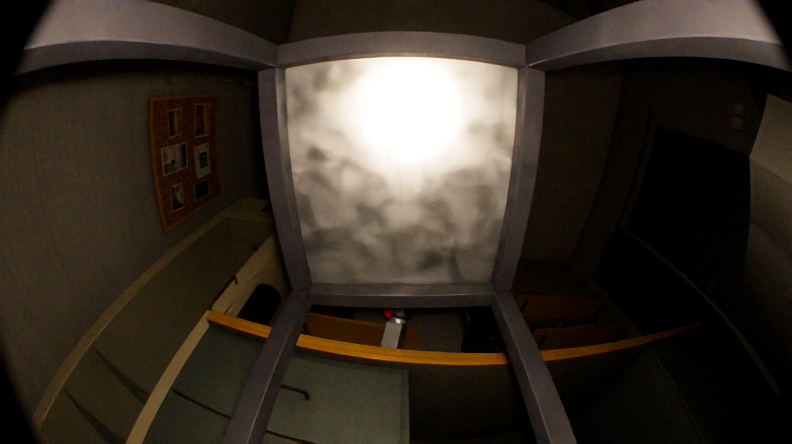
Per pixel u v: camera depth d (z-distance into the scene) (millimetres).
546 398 251
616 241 1732
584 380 660
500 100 338
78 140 260
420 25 1510
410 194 411
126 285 574
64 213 251
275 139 332
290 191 386
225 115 1131
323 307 1240
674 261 1135
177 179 857
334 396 435
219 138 1138
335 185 403
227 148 1244
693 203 977
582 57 177
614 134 1811
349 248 457
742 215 513
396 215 428
